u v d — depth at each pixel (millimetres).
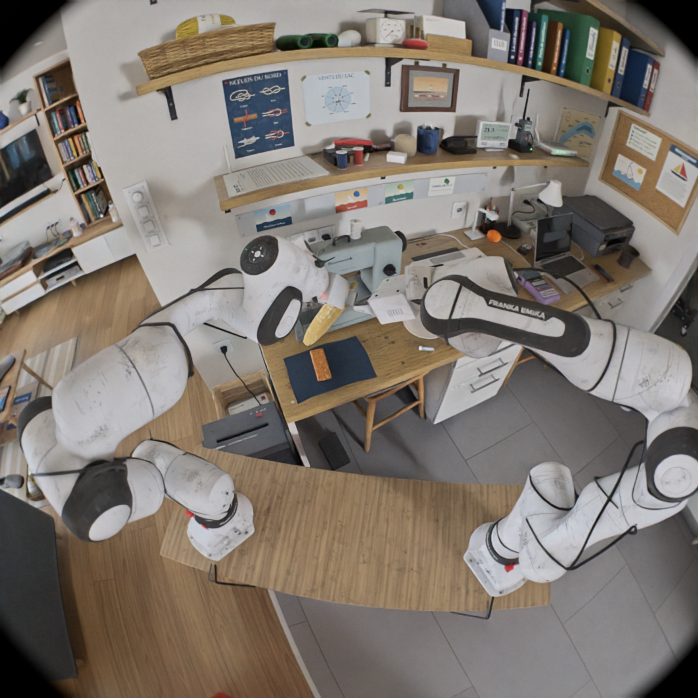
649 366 318
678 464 262
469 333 472
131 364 335
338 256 978
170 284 1200
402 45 685
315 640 1070
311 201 1203
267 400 1804
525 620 1058
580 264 1423
